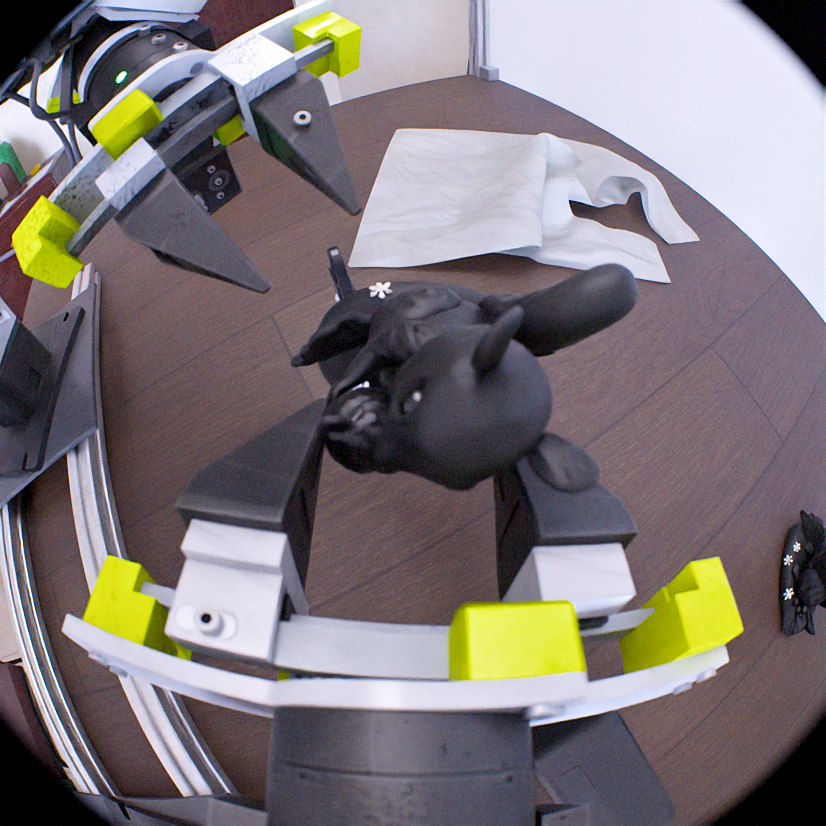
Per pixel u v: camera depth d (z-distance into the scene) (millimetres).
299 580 95
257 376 311
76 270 115
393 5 943
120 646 60
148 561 244
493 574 232
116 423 302
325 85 1695
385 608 227
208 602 70
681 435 262
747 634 183
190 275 380
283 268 367
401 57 1147
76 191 103
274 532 82
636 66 355
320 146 123
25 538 244
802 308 313
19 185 856
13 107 683
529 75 539
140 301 372
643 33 299
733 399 271
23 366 249
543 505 91
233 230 409
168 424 297
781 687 149
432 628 86
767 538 214
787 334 297
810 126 180
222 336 334
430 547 243
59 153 1014
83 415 265
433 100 550
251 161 492
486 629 64
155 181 108
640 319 313
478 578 232
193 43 111
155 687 178
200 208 115
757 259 350
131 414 305
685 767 141
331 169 126
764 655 170
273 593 75
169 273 387
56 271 104
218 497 83
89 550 219
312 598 232
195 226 116
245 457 98
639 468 254
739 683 166
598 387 286
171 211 111
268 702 59
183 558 246
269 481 91
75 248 110
